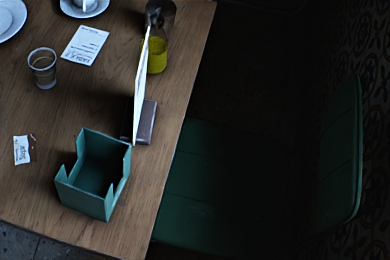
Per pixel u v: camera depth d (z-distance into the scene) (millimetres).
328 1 1901
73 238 739
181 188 1146
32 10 1018
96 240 744
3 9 1003
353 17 1500
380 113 1116
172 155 861
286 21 2168
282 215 1158
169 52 1004
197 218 1108
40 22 1000
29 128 842
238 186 1175
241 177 1191
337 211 827
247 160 1221
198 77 1943
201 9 1100
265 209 1151
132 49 992
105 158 808
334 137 942
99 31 1006
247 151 1238
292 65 2073
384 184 996
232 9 2225
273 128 1855
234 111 1872
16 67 918
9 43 952
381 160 1047
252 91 1947
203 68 1975
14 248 1408
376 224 983
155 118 901
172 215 1103
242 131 1283
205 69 1974
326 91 1673
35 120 854
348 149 867
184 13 1082
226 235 1096
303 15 2294
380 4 1246
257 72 2013
